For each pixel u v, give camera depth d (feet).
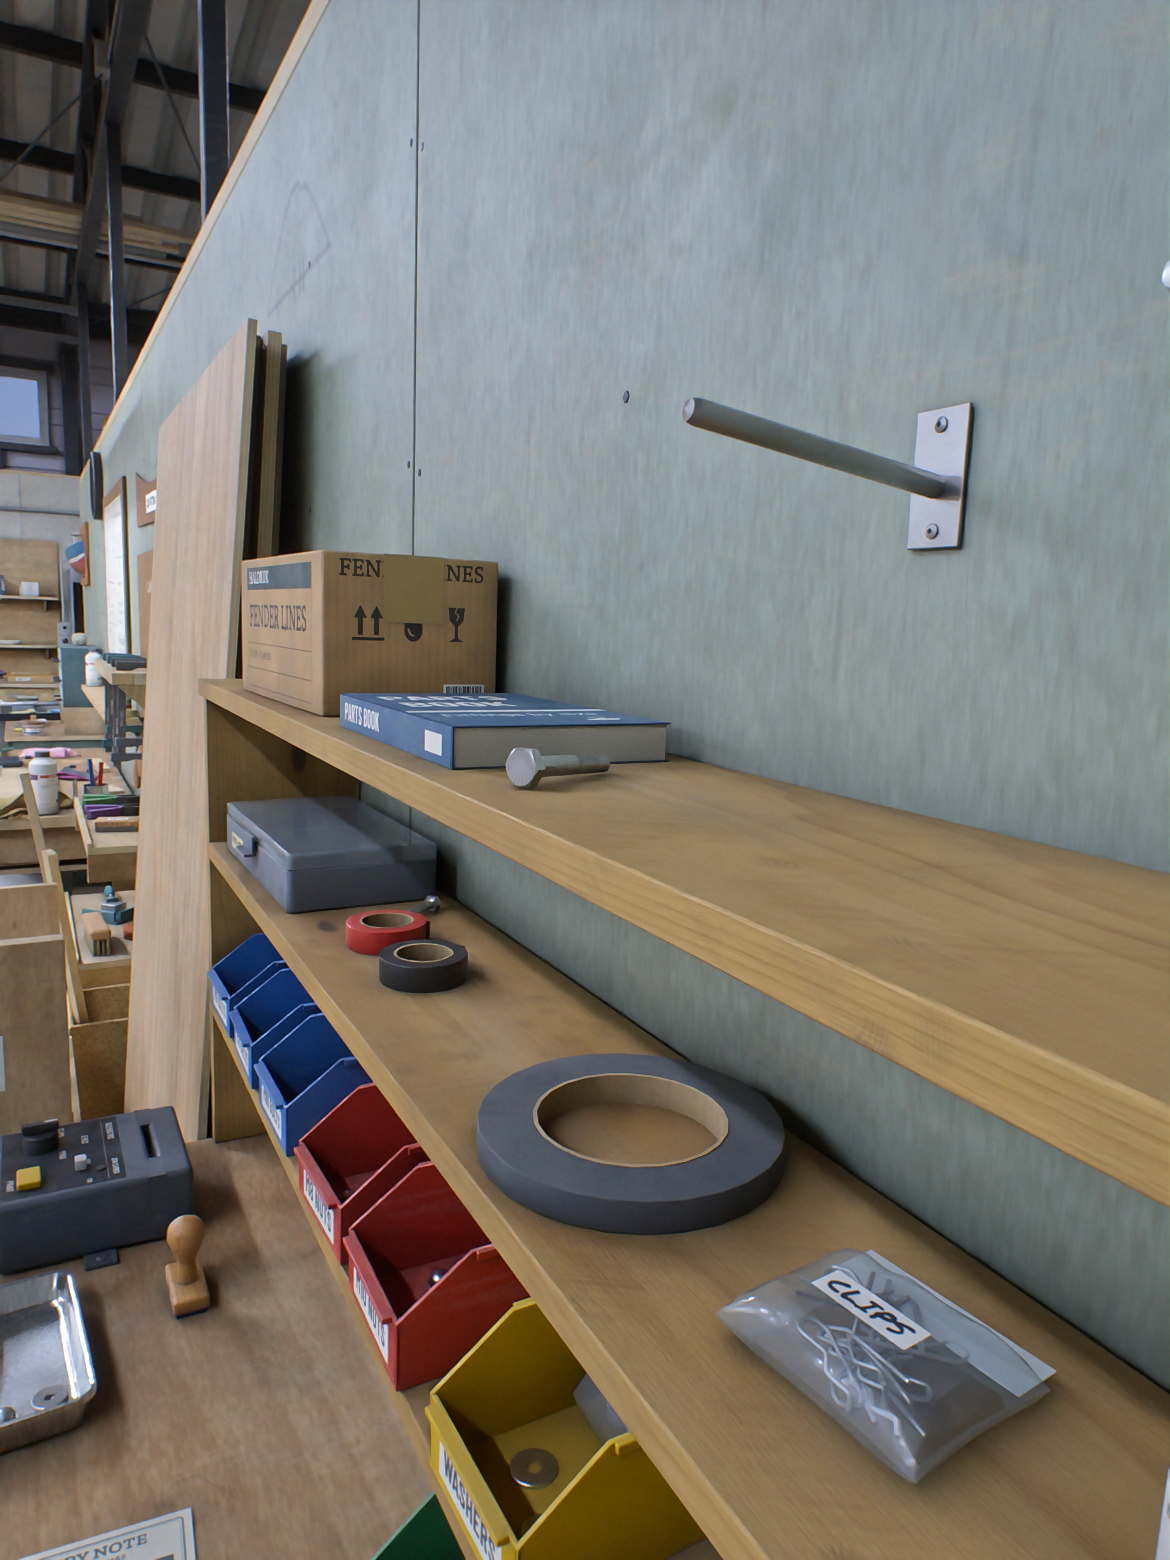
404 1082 1.858
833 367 1.588
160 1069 5.618
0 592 24.764
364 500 3.748
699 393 1.900
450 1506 1.690
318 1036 3.048
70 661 15.929
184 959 4.988
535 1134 1.584
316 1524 2.280
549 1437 1.799
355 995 2.271
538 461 2.495
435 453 3.102
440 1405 1.698
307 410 4.415
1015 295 1.296
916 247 1.434
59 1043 3.965
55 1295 2.949
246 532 4.457
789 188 1.659
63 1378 2.668
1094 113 1.193
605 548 2.228
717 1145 1.569
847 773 1.599
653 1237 1.416
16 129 18.110
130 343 25.934
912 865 1.125
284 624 2.718
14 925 4.547
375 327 3.551
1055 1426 1.103
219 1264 3.170
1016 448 1.305
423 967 2.288
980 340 1.346
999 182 1.310
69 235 17.932
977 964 0.794
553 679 2.474
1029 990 0.740
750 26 1.728
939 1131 1.465
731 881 1.024
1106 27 1.175
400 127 3.246
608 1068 1.828
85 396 19.891
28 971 3.850
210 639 4.623
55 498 25.532
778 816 1.388
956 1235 1.445
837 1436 1.079
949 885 1.041
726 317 1.819
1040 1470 1.044
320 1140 2.551
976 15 1.330
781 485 1.708
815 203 1.608
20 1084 3.934
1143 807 1.176
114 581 13.195
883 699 1.525
